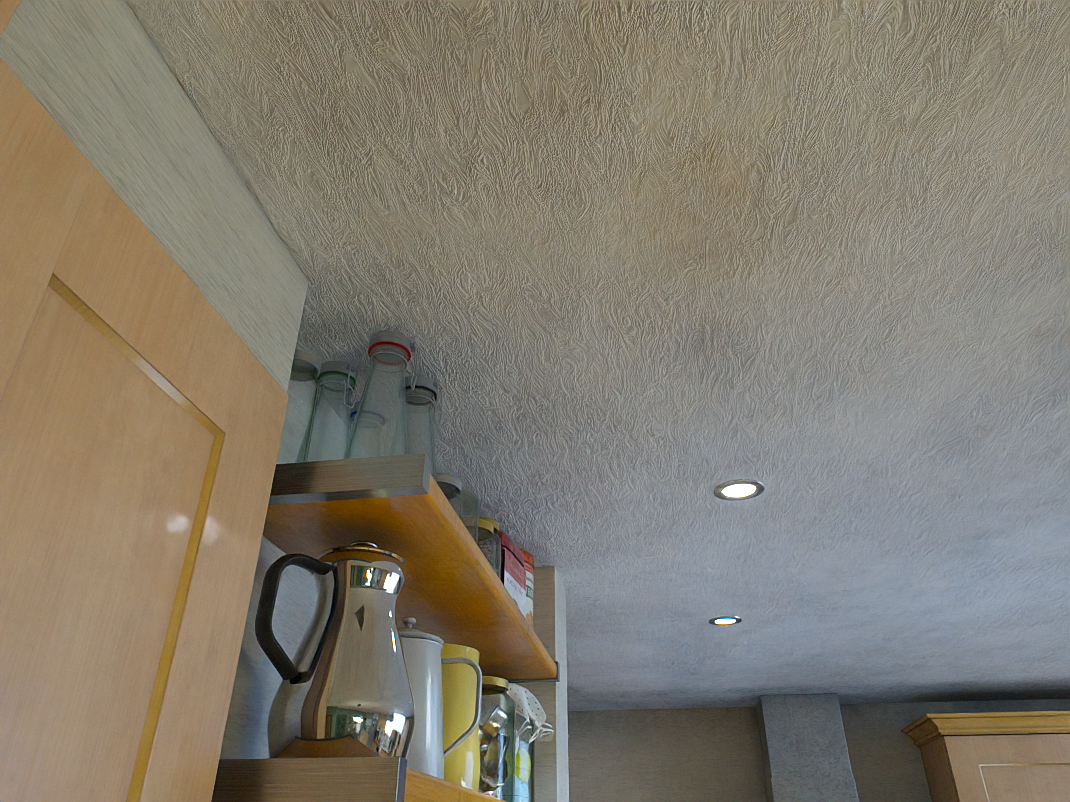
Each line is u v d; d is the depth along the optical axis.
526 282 0.874
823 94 0.660
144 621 0.554
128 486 0.549
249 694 0.837
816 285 0.877
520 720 1.521
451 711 1.083
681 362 1.012
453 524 0.877
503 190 0.755
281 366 0.788
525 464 1.272
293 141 0.705
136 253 0.568
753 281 0.871
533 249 0.827
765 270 0.855
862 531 1.521
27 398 0.467
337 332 0.958
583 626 2.135
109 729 0.511
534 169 0.732
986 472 1.292
